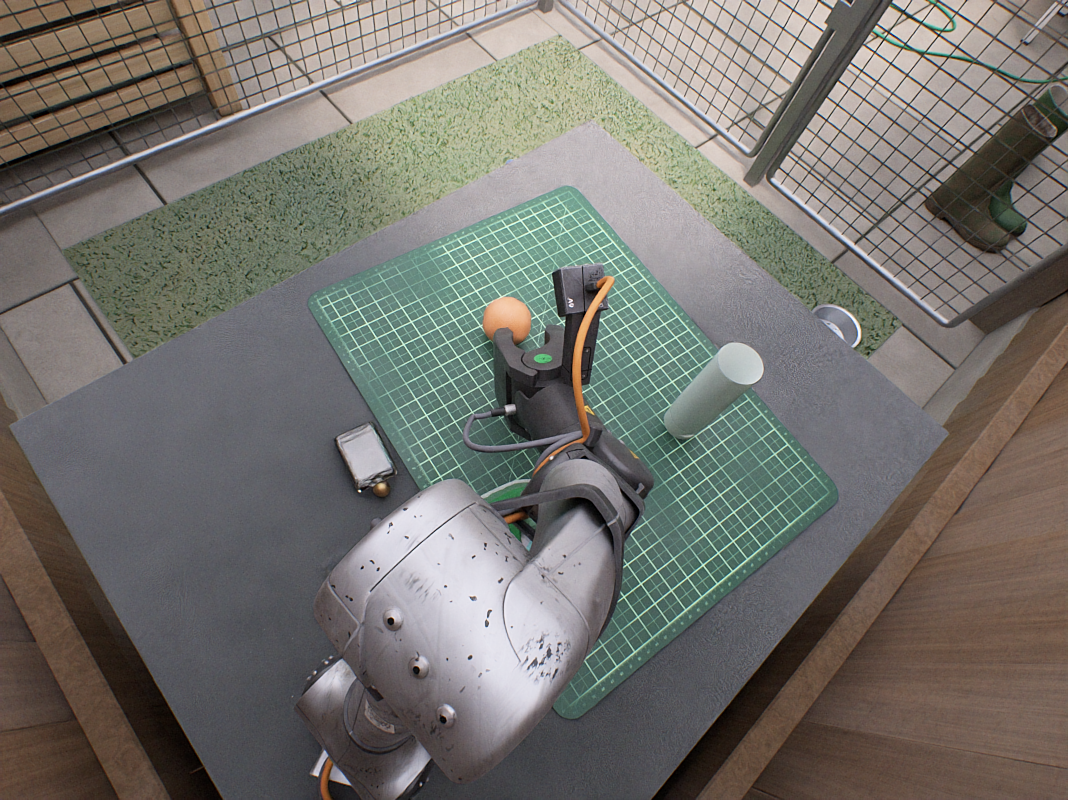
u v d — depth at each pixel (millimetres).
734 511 687
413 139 1773
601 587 187
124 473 618
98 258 1451
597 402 727
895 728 625
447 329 744
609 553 201
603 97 1976
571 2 2190
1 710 578
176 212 1542
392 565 164
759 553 669
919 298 1675
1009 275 1857
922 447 765
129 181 1566
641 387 745
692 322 801
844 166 1984
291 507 625
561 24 2122
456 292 771
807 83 1558
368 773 418
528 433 581
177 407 657
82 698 674
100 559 579
